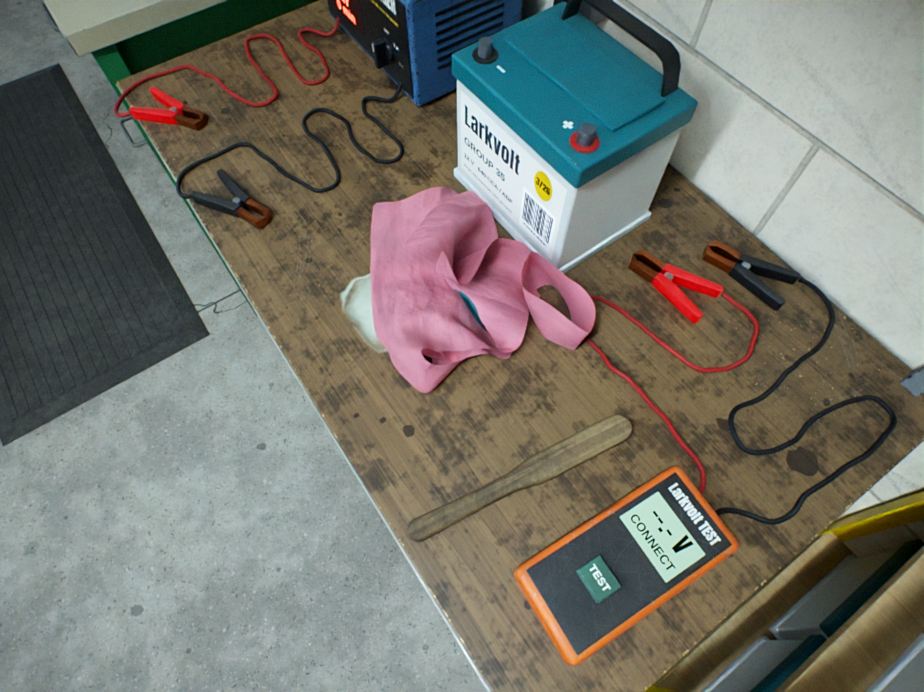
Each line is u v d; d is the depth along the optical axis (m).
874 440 0.662
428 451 0.661
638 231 0.805
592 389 0.695
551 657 0.563
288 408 1.606
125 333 1.709
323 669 1.310
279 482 1.510
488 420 0.678
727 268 0.762
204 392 1.631
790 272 0.749
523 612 0.582
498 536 0.617
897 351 0.720
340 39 1.007
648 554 0.571
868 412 0.678
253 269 0.781
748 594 0.588
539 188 0.682
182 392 1.632
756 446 0.660
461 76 0.687
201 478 1.517
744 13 0.661
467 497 0.599
